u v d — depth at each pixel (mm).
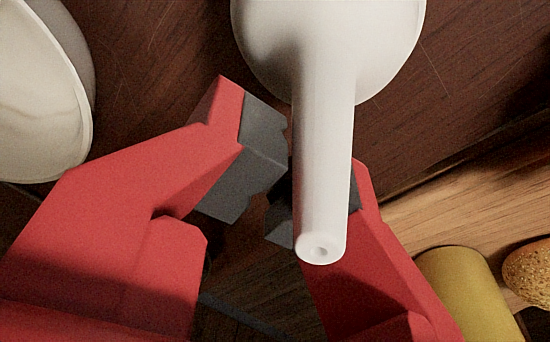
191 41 154
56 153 154
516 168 193
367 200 60
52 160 153
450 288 233
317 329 2040
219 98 51
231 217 59
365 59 85
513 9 131
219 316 1778
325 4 80
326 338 2112
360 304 55
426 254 264
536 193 218
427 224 248
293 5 83
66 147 151
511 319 218
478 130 167
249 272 1690
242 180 52
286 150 54
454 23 136
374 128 173
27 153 159
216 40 152
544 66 144
